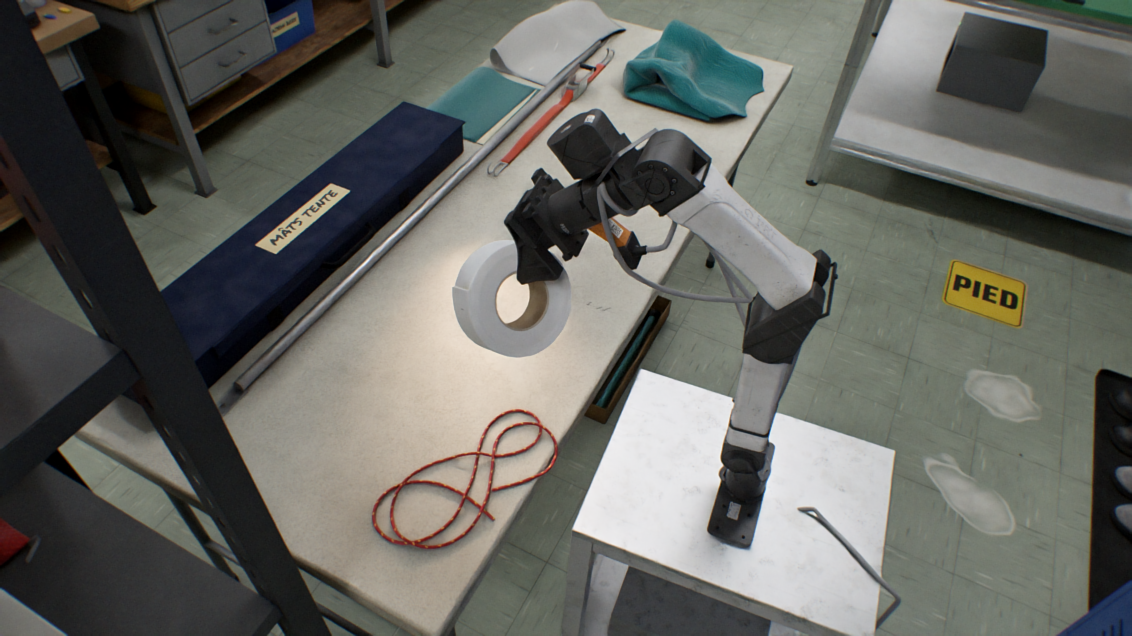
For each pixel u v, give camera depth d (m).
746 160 3.062
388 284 1.454
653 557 1.120
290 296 1.372
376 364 1.317
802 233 2.756
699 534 1.148
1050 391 2.279
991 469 2.081
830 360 2.338
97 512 0.912
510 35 2.041
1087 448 2.139
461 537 1.096
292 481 1.154
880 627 1.771
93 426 1.211
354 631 1.505
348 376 1.297
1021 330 2.452
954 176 2.671
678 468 1.227
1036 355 2.379
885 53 3.237
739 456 1.092
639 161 0.814
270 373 1.296
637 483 1.206
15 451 0.471
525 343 1.016
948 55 3.068
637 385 1.343
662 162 0.796
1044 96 3.032
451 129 1.682
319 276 1.429
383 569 1.062
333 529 1.102
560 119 1.871
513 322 1.053
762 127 3.235
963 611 1.802
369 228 1.483
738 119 1.897
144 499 1.940
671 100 1.903
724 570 1.110
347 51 3.580
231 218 2.716
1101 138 2.831
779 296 0.866
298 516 1.114
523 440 1.219
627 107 1.919
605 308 1.428
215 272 1.347
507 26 3.804
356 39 3.664
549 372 1.317
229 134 3.079
